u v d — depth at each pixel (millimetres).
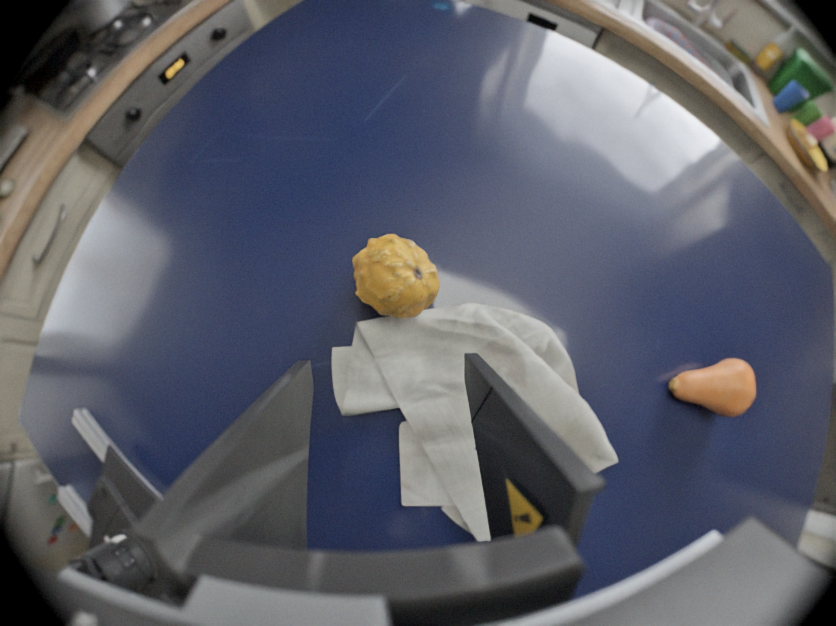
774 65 453
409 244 216
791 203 474
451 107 319
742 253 313
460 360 244
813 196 405
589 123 330
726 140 534
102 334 245
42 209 339
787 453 258
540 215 295
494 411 71
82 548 624
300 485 73
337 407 252
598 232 296
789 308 305
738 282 302
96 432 210
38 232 351
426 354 252
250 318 262
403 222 286
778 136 416
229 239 275
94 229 270
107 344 244
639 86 366
